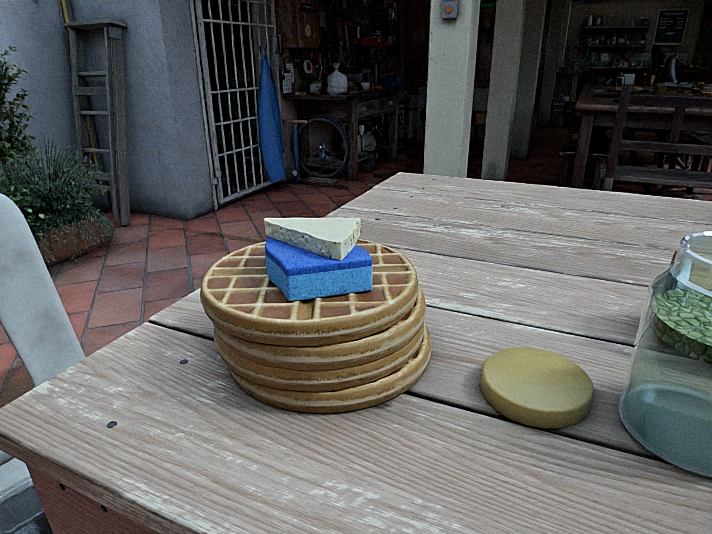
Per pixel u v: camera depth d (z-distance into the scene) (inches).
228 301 13.73
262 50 147.50
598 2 387.91
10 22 111.91
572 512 10.52
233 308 13.25
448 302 19.79
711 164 201.66
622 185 167.67
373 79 209.03
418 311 14.59
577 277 21.92
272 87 150.53
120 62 120.21
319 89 172.77
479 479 11.43
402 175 41.46
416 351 15.23
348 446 12.47
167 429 13.08
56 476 12.35
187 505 10.80
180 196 132.75
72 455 12.18
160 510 10.72
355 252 14.18
